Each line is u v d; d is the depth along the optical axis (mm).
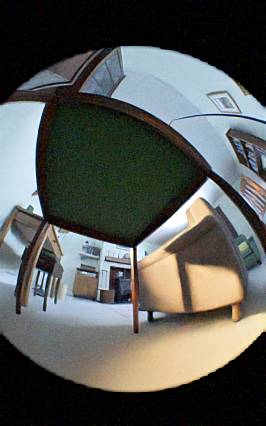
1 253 299
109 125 229
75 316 456
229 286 205
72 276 2136
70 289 1872
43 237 558
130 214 552
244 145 554
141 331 333
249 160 670
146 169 363
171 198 470
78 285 1792
